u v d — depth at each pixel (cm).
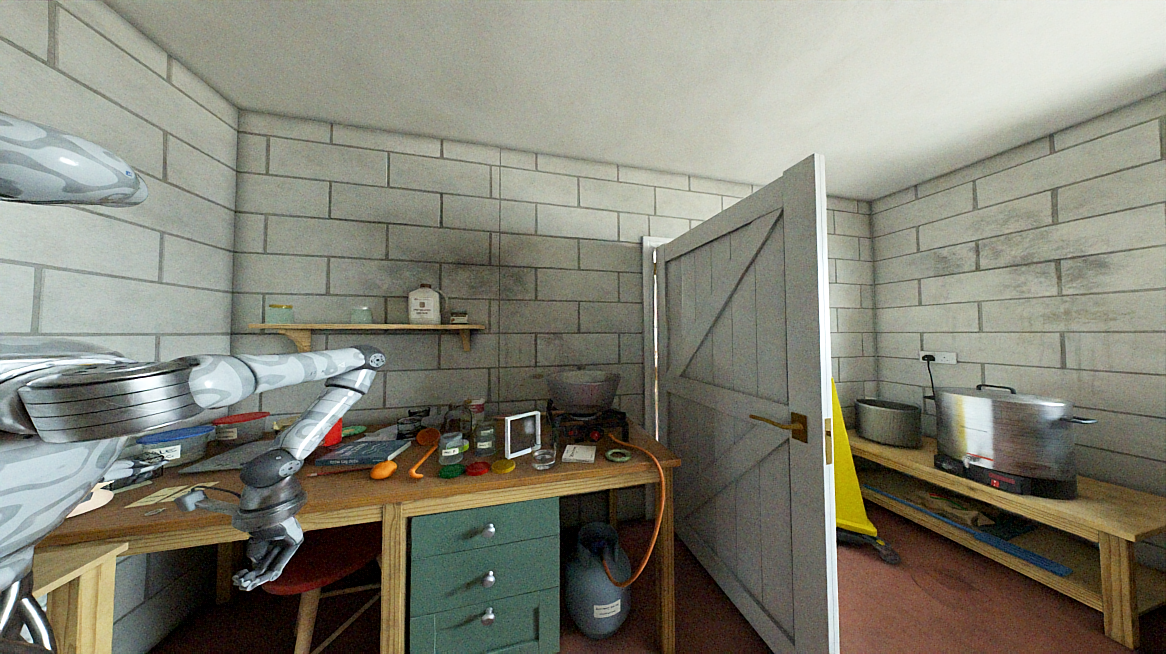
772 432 83.9
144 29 82.5
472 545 74.5
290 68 94.8
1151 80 100.1
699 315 117.0
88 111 73.3
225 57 91.0
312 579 72.9
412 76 97.8
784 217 80.1
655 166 151.1
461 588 73.5
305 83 100.5
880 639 88.5
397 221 124.2
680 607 99.0
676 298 136.0
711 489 109.5
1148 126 107.3
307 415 39.7
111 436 23.1
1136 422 109.3
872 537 123.7
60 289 69.0
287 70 95.5
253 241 112.0
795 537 76.7
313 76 97.8
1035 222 130.9
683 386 127.4
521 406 134.4
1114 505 98.6
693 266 123.3
